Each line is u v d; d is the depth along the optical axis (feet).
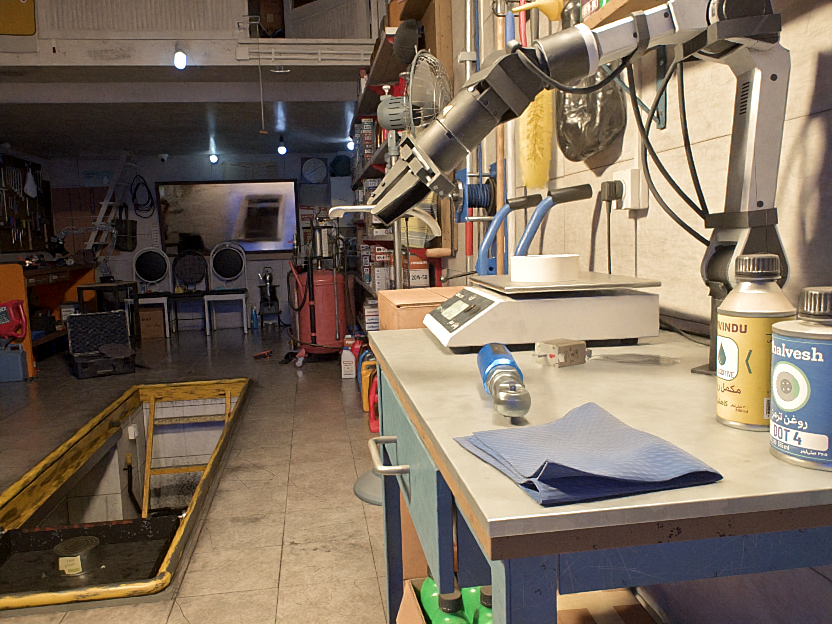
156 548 8.534
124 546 8.612
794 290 2.887
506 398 2.024
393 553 4.344
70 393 15.771
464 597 3.965
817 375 1.566
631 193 4.062
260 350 21.026
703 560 1.507
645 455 1.572
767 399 1.881
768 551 1.528
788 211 2.901
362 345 15.476
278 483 9.436
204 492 8.918
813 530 1.539
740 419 1.919
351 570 6.888
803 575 2.922
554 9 5.065
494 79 2.403
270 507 8.594
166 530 8.828
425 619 3.911
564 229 5.465
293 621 6.003
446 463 1.801
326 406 13.686
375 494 8.586
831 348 1.545
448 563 2.022
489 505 1.449
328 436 11.598
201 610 6.239
